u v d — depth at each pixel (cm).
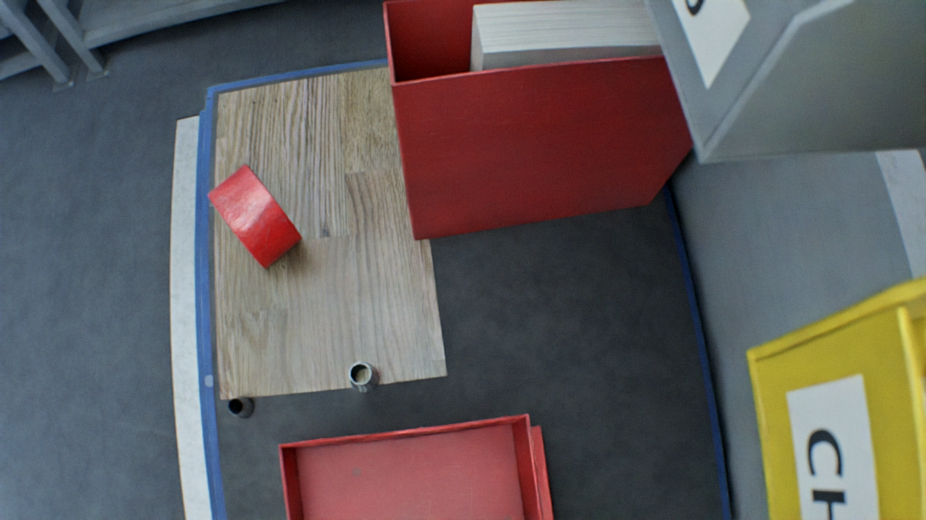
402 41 46.8
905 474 7.6
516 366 66.6
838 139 14.4
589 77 42.7
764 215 54.0
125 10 178.1
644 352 67.1
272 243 62.2
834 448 9.9
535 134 50.2
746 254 58.6
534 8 43.5
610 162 58.2
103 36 175.7
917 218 32.2
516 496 62.3
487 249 70.3
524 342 67.4
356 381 65.6
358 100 75.4
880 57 10.3
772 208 52.3
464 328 67.7
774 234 52.5
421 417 65.0
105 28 176.1
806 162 45.4
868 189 37.4
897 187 34.0
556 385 66.1
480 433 64.2
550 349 67.2
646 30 43.2
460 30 46.4
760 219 54.8
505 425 64.4
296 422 64.5
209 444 66.1
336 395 65.5
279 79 76.6
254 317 67.5
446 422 64.8
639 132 52.7
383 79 76.3
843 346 9.6
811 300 47.2
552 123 48.8
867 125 13.6
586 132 51.2
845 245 41.4
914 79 11.1
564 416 65.1
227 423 64.3
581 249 70.5
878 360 8.5
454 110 44.4
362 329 67.3
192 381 68.5
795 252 49.2
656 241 70.9
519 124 48.1
